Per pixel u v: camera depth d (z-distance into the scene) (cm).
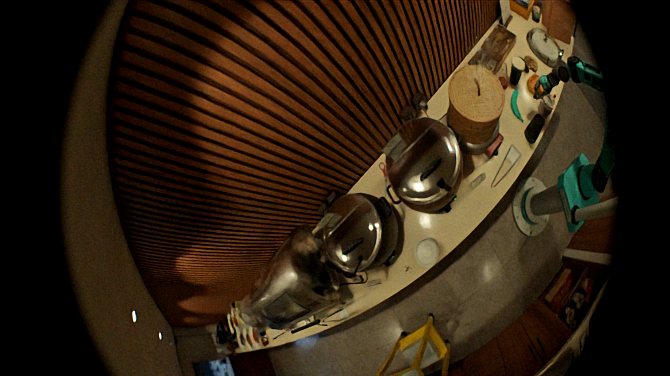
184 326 177.0
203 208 60.4
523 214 86.1
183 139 38.3
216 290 124.5
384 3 38.6
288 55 42.2
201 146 44.1
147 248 50.4
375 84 63.0
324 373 188.6
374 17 43.0
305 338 224.2
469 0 40.7
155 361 33.5
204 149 46.8
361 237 65.4
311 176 86.9
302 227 89.9
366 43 49.7
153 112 26.3
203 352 185.3
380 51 52.6
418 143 56.3
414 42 54.2
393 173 61.8
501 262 97.7
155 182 38.3
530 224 80.7
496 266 100.3
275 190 78.9
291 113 55.6
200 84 32.2
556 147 63.6
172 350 105.1
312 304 68.7
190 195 52.4
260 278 86.8
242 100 43.6
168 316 118.6
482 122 44.7
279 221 97.7
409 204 61.2
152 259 56.2
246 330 177.7
